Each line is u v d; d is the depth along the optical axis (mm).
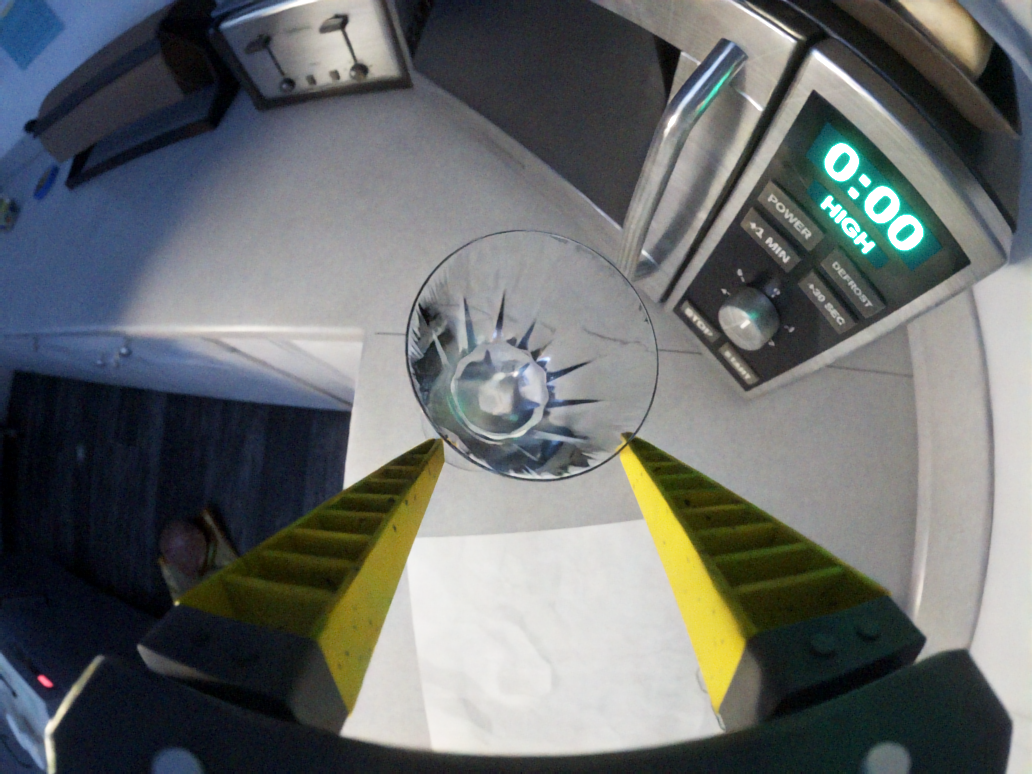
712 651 60
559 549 359
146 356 714
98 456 1380
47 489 1368
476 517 370
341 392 981
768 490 356
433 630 349
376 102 484
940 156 93
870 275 160
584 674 332
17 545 1311
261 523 1284
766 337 248
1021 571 170
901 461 347
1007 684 127
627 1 157
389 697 336
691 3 132
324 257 435
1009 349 229
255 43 352
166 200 486
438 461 140
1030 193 163
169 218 476
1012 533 197
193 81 444
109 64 342
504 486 374
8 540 1320
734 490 359
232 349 639
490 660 340
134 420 1400
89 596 1013
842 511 344
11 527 1338
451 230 430
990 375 259
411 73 416
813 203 165
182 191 485
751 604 59
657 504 101
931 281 127
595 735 317
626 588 348
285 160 474
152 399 1412
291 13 332
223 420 1369
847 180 138
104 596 1081
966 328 282
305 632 64
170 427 1380
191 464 1342
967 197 89
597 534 360
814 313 215
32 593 704
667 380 384
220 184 478
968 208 91
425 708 333
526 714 326
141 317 443
